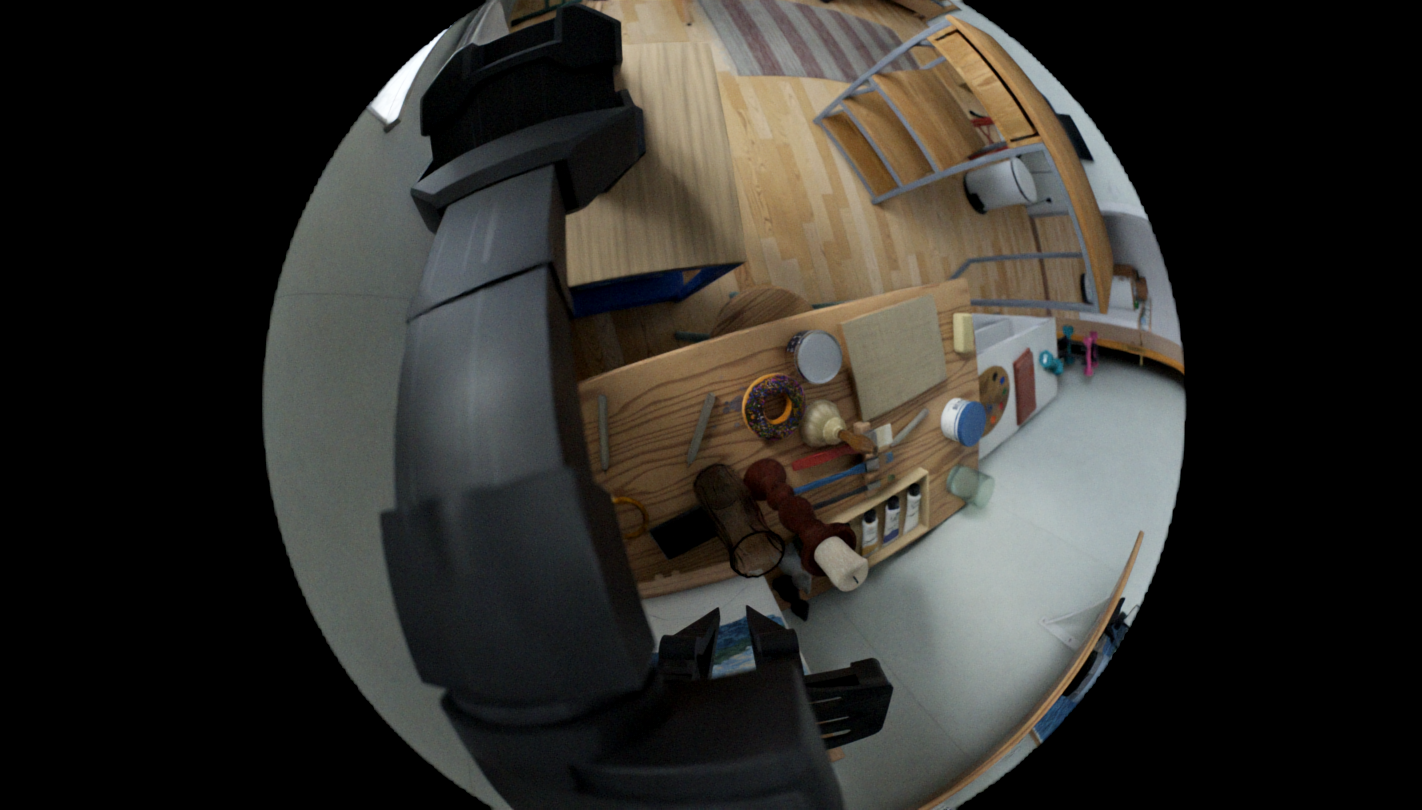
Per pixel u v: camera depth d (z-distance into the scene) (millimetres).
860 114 971
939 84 793
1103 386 912
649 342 1218
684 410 536
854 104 956
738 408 555
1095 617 240
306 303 131
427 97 56
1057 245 1826
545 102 93
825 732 106
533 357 57
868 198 1312
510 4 466
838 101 974
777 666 52
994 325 1198
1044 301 833
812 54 1085
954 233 1467
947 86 1288
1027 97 340
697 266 481
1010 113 442
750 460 579
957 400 659
